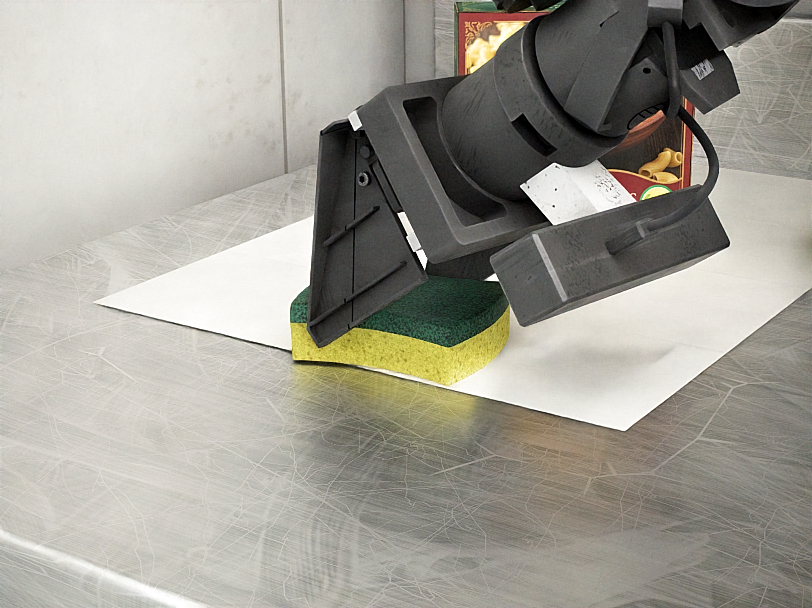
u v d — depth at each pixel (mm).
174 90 992
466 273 732
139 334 746
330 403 664
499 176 635
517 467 602
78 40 915
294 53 1088
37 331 751
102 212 957
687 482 588
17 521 563
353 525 558
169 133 995
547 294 579
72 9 907
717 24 560
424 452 616
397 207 646
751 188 982
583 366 699
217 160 1039
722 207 942
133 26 951
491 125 623
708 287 801
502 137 622
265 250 869
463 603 506
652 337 733
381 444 624
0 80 871
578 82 591
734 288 799
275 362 709
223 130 1039
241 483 591
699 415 648
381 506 572
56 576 540
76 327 756
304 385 683
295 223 918
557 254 582
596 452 614
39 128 902
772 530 551
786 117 1020
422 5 1179
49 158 912
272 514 567
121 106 954
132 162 971
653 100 593
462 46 835
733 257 848
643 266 615
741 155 1045
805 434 629
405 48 1199
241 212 945
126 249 876
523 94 607
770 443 621
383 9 1168
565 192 625
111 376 695
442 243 624
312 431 636
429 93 646
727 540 544
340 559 534
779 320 755
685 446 619
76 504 576
